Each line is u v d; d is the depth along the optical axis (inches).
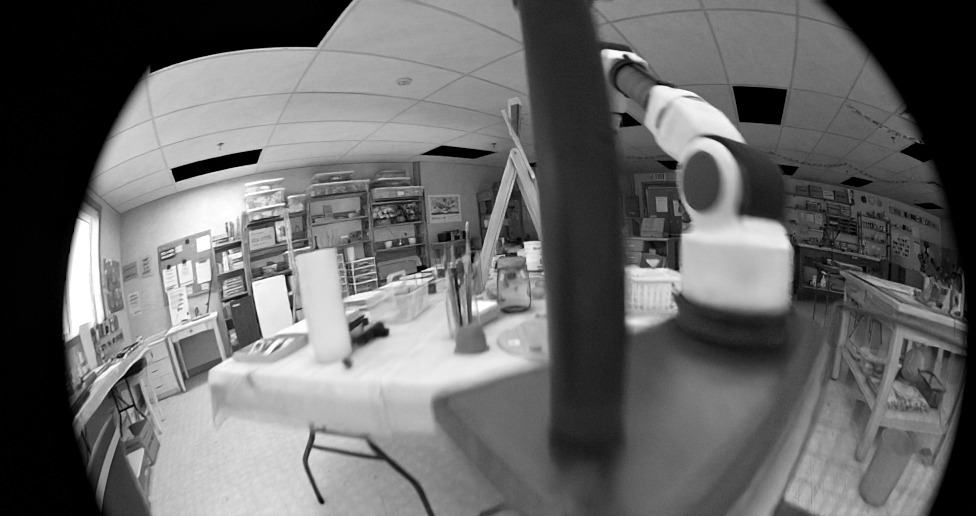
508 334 33.80
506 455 7.56
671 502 5.32
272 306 128.41
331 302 29.32
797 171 158.80
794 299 152.18
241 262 113.35
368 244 178.27
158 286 82.32
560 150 5.30
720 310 12.61
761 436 6.54
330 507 44.55
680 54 58.67
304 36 36.50
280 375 27.29
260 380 27.68
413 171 192.32
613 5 41.62
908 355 32.77
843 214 156.95
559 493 6.06
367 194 161.17
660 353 12.44
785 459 6.71
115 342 47.14
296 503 43.94
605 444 7.09
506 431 8.48
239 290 114.80
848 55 18.84
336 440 64.65
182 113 34.52
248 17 19.94
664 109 13.53
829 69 31.00
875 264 100.94
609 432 6.85
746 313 11.90
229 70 32.64
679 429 7.58
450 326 39.18
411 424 25.61
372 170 170.55
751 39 38.49
